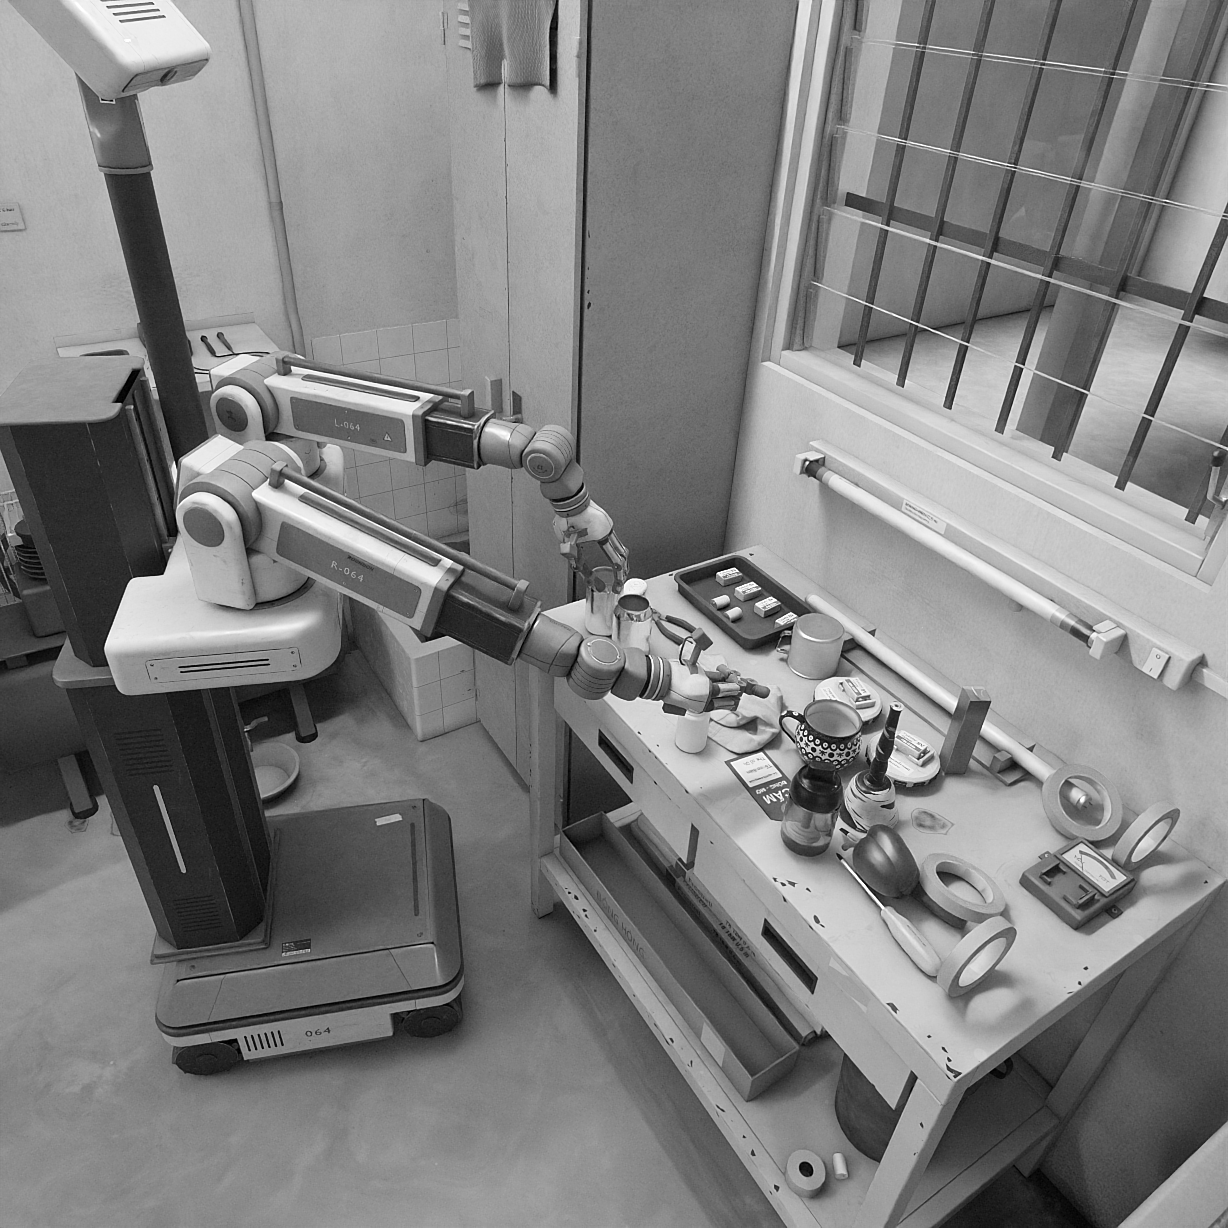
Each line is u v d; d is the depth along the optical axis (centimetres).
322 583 129.3
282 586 124.5
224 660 120.3
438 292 253.9
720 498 198.5
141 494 128.0
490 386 186.7
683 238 160.1
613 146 144.6
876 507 154.3
